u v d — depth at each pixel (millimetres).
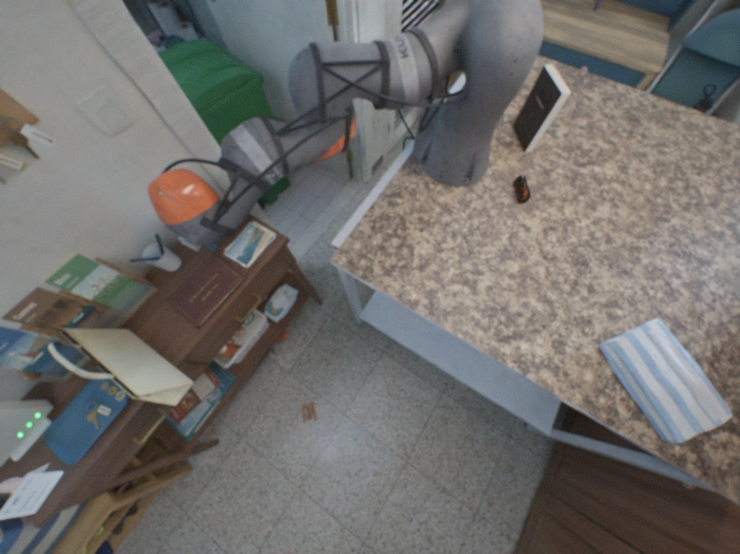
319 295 1700
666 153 928
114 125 629
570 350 687
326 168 2061
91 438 714
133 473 899
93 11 510
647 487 848
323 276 1747
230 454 1385
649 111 1006
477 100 629
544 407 1246
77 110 571
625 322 712
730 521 639
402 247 801
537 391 1272
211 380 1234
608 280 756
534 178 892
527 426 1390
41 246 636
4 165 524
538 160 921
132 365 681
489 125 708
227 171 580
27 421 687
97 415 734
